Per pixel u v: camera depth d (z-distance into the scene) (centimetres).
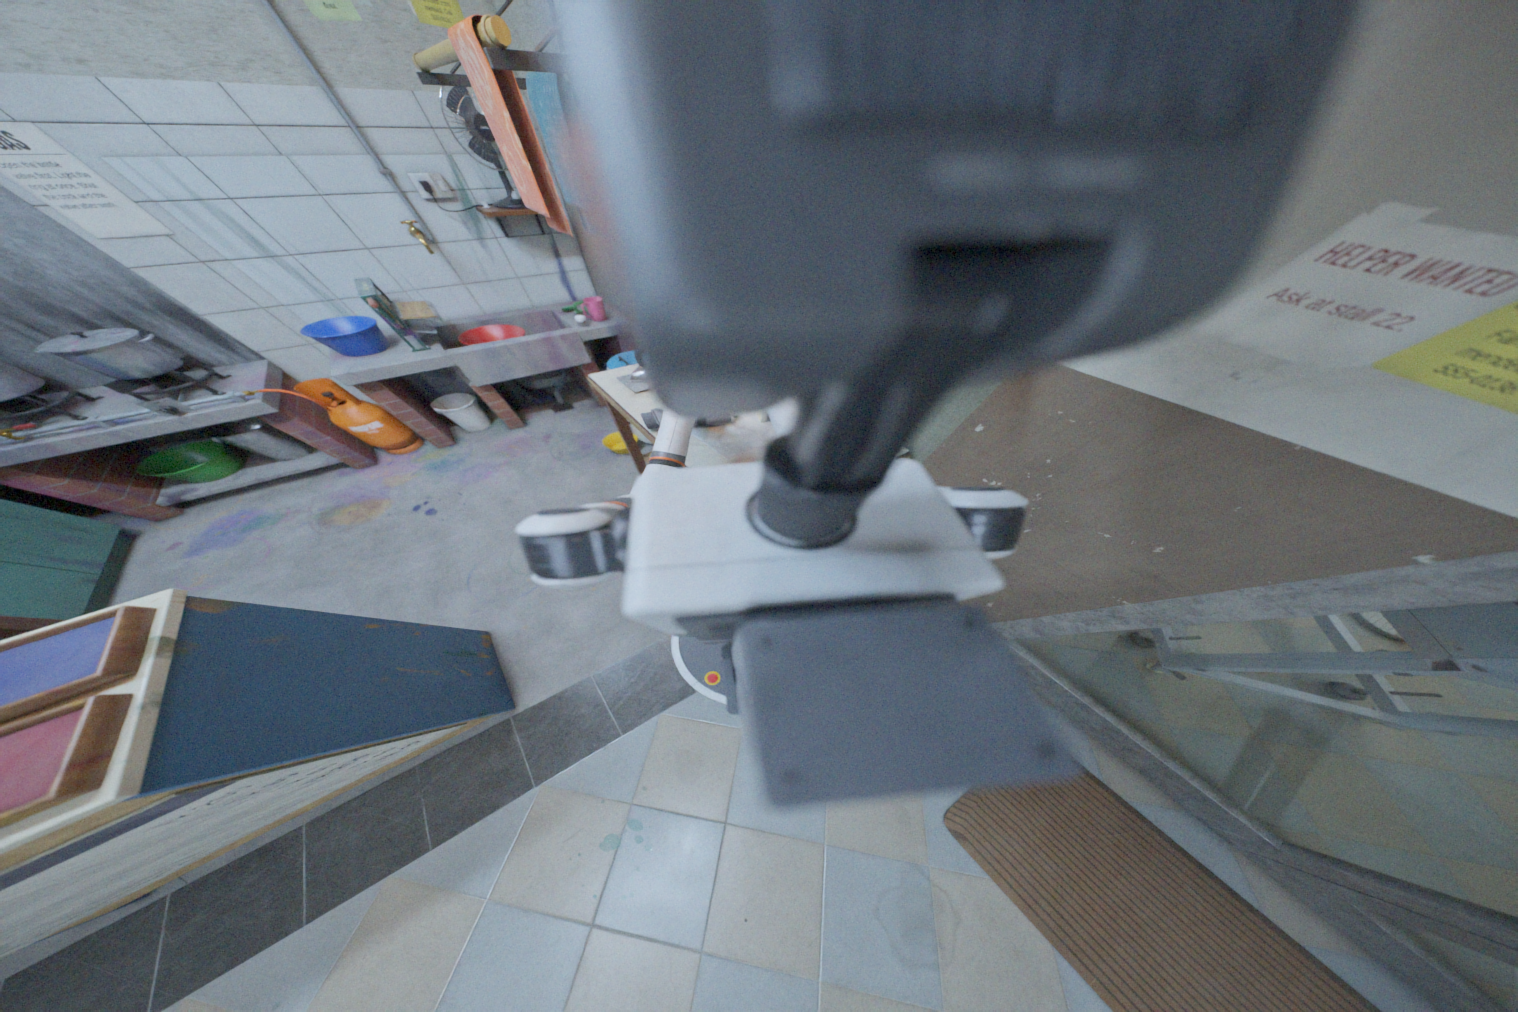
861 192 6.1
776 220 6.1
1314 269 36.2
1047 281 9.0
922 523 25.3
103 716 42.8
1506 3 25.1
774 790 11.8
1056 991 78.1
